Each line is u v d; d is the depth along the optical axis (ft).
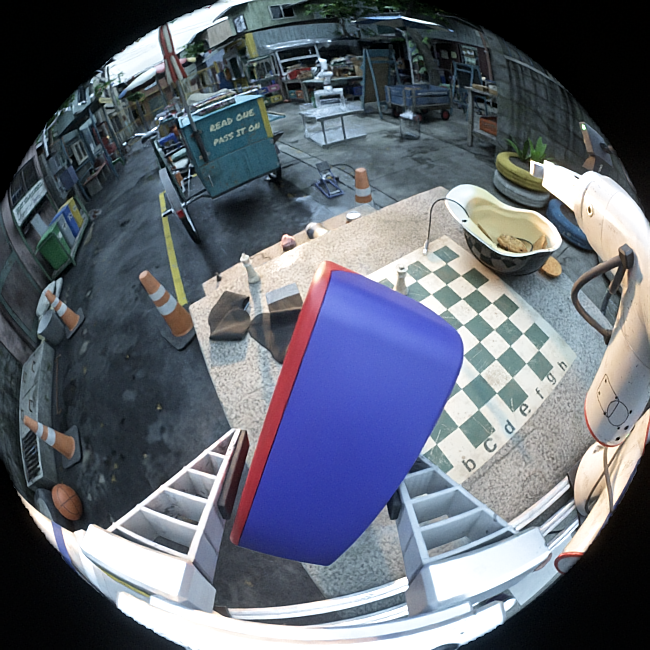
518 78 3.946
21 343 5.600
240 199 7.997
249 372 1.805
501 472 1.195
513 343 1.590
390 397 0.174
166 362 4.987
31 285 6.805
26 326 5.989
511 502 1.082
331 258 2.265
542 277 1.831
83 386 5.034
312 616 2.320
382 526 1.181
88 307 6.680
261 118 5.518
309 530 0.209
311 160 8.860
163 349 5.181
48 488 3.465
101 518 3.257
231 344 1.952
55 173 8.339
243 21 17.826
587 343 1.444
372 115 11.739
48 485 3.417
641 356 0.281
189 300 5.815
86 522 3.157
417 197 2.610
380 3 8.702
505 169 5.660
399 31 12.206
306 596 2.535
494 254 1.649
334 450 0.184
